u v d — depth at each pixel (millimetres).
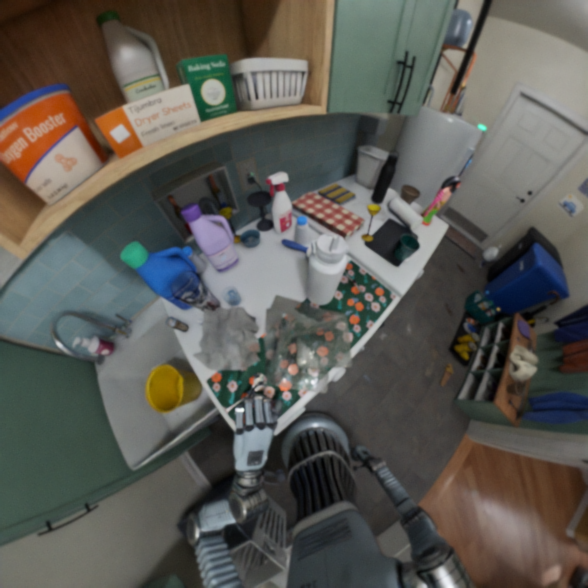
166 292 411
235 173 576
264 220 678
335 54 195
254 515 193
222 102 229
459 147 656
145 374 749
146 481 530
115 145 154
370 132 748
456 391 1155
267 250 648
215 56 153
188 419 687
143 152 165
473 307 1445
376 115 767
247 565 386
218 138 434
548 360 669
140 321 628
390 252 642
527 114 660
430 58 286
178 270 410
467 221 2078
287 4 121
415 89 391
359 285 571
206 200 529
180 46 168
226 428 1083
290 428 951
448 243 2049
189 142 202
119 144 158
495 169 1333
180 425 667
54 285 299
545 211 1031
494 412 752
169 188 408
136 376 698
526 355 740
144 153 167
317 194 776
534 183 1023
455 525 543
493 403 729
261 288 568
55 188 120
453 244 2046
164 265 376
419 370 1281
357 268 606
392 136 1033
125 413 499
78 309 405
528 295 1036
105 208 330
